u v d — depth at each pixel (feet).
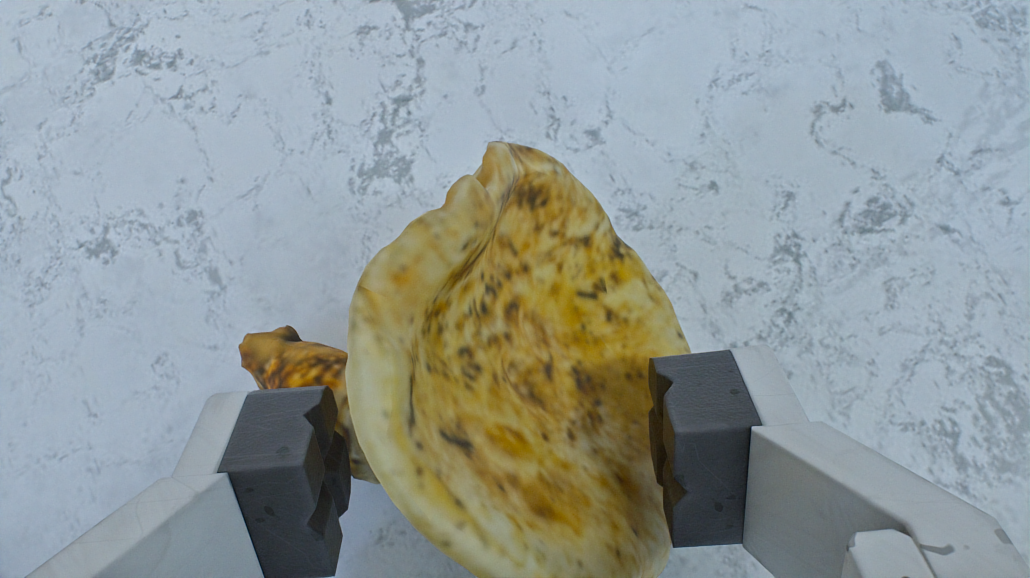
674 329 0.420
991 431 0.411
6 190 0.484
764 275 0.438
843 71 0.461
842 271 0.435
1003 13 0.461
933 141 0.448
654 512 0.358
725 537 0.327
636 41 0.474
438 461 0.277
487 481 0.295
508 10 0.485
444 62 0.481
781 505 0.297
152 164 0.480
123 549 0.269
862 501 0.261
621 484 0.355
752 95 0.462
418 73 0.480
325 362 0.396
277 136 0.478
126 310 0.461
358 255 0.458
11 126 0.493
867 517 0.261
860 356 0.425
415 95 0.477
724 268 0.440
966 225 0.436
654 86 0.467
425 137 0.471
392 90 0.479
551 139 0.465
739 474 0.310
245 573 0.319
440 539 0.264
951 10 0.464
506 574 0.270
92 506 0.437
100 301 0.463
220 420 0.328
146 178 0.478
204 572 0.300
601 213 0.411
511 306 0.367
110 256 0.469
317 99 0.481
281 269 0.459
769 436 0.292
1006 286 0.427
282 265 0.460
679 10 0.477
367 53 0.486
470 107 0.473
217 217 0.469
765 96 0.461
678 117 0.462
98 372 0.454
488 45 0.481
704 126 0.459
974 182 0.441
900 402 0.418
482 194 0.309
